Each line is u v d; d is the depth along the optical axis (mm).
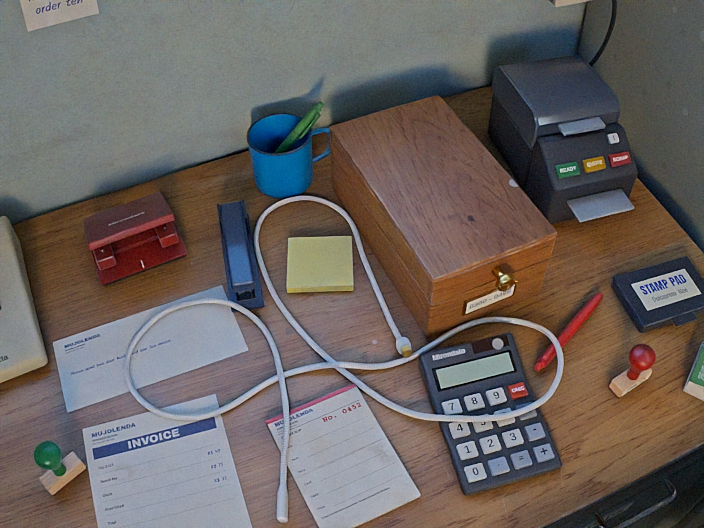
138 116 912
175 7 819
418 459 712
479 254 741
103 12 786
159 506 684
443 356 756
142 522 673
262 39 900
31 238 917
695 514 1158
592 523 847
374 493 685
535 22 1048
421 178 814
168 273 873
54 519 673
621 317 813
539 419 722
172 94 908
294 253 874
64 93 842
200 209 939
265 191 945
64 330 822
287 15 888
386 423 739
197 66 892
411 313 824
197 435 734
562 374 768
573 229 901
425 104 898
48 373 784
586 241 888
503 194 795
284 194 940
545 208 888
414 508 679
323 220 921
